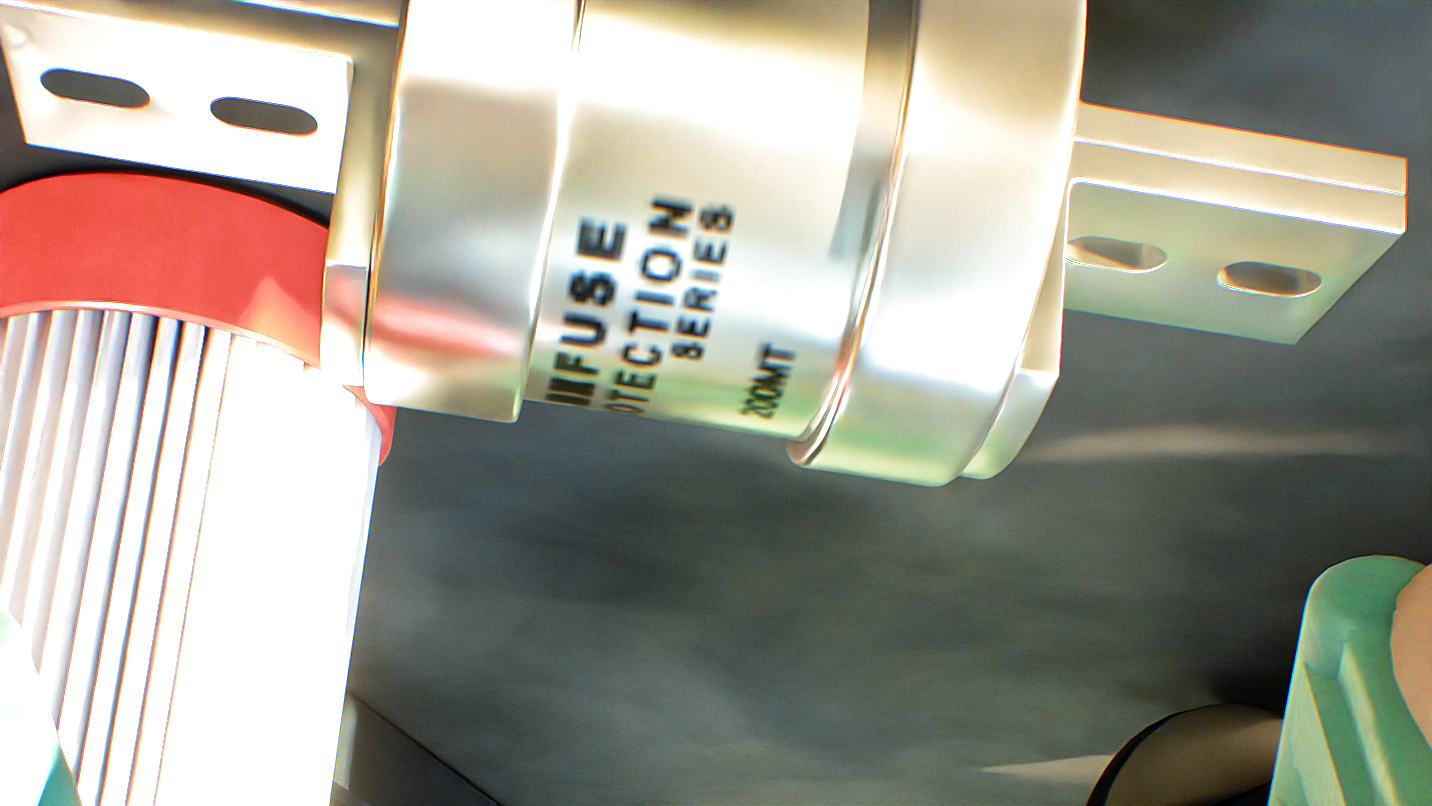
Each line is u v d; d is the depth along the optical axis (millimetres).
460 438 181
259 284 144
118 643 137
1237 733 222
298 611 145
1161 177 104
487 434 180
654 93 95
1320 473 170
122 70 103
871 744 253
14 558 139
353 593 153
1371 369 153
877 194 96
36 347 143
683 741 260
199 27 100
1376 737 60
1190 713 219
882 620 212
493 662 238
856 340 99
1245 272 112
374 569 214
